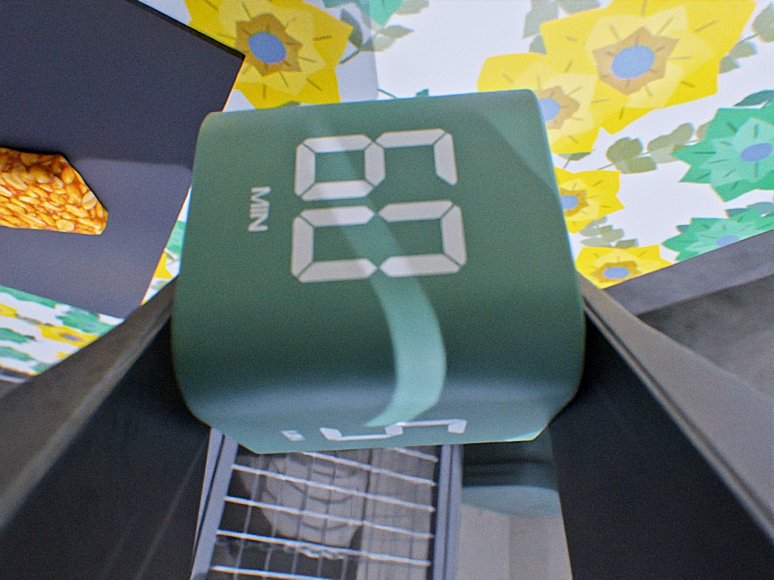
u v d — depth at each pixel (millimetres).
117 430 67
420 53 163
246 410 84
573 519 90
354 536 1089
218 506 838
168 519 82
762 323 1486
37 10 163
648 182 201
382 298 78
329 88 179
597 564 82
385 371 79
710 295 1632
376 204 86
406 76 171
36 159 219
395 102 97
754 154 183
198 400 82
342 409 85
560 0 144
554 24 150
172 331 79
